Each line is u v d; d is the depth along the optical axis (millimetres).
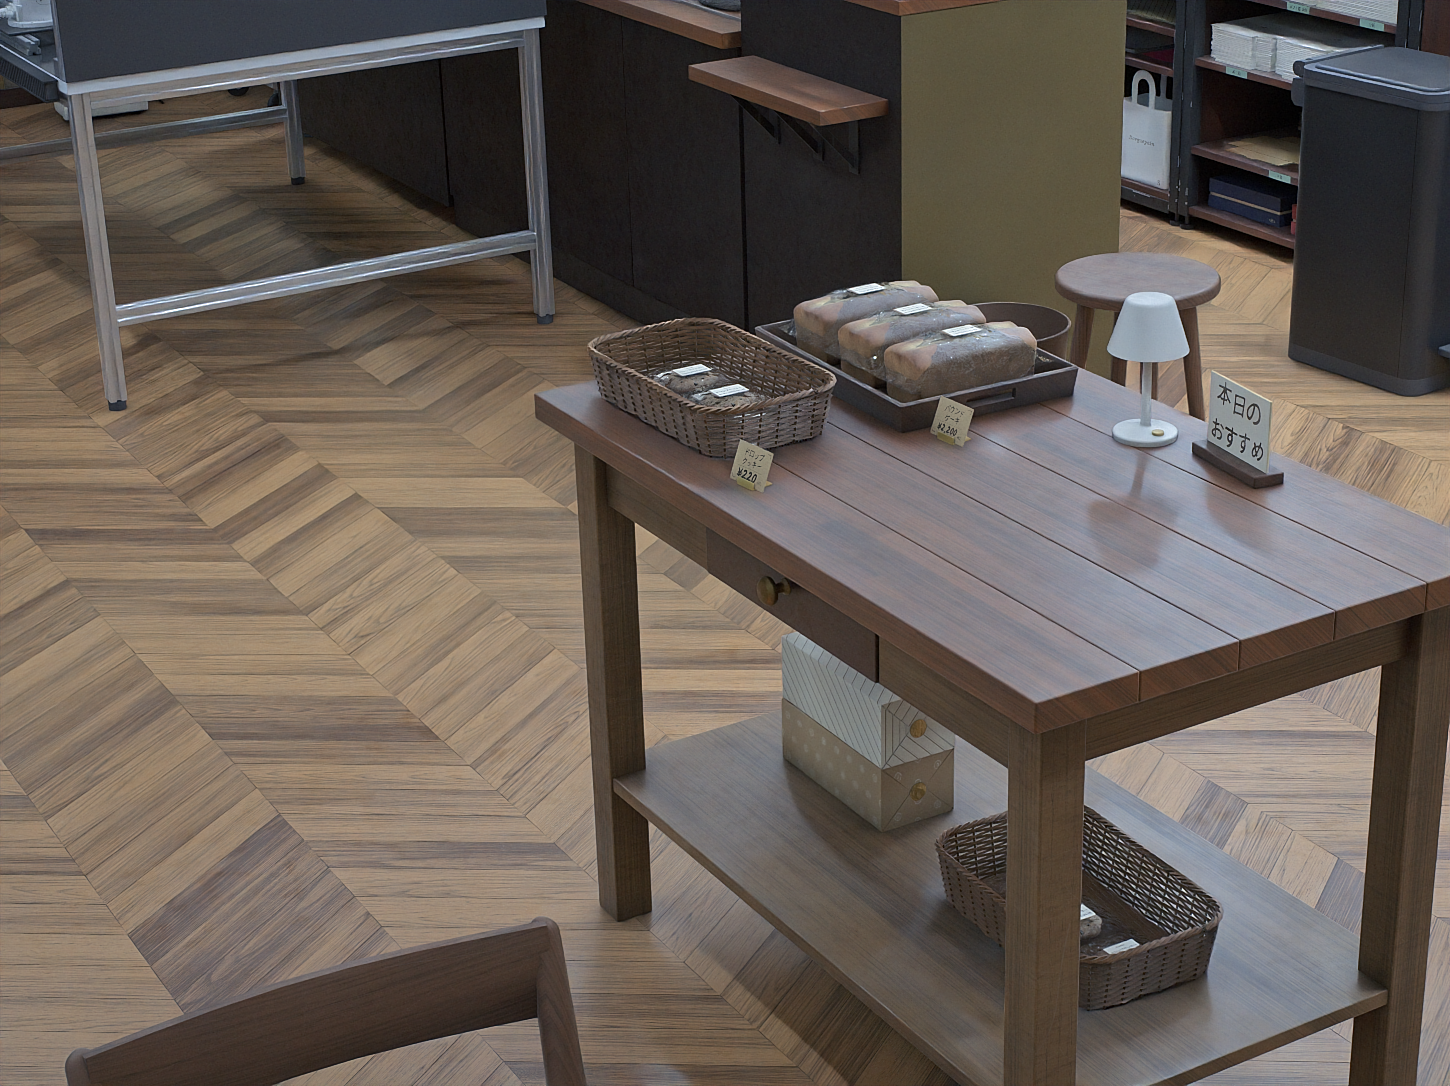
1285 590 2612
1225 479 2896
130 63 5178
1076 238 5056
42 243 6630
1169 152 6481
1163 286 4528
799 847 3200
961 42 4763
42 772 3918
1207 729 3938
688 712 4043
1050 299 5073
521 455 5112
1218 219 6329
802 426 3030
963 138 4837
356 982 1916
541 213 5797
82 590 4555
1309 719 3959
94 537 4781
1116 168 5050
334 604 4467
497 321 5917
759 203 5274
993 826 3099
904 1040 3191
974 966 2937
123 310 5357
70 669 4254
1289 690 2643
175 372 5647
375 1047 1944
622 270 5874
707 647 4262
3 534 4807
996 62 4818
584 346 5731
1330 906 3453
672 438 3069
